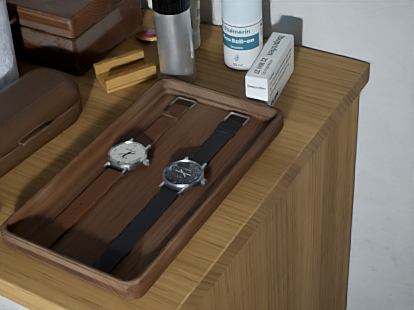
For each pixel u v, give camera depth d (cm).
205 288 71.1
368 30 91.6
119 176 79.6
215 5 101.0
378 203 105.7
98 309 68.1
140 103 87.2
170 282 69.9
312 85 90.8
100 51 96.8
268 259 85.6
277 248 87.1
